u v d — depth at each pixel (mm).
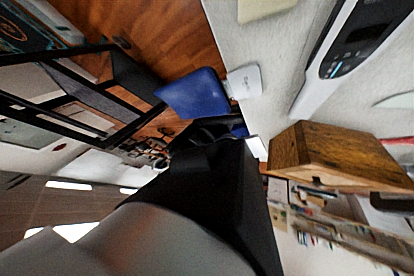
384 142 266
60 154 2930
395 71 158
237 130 666
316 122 283
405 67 152
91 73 1445
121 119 1066
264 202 51
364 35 112
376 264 1867
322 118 269
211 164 53
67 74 591
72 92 816
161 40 781
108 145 634
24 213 1974
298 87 221
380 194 398
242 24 161
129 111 801
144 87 1099
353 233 2275
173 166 63
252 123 376
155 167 2112
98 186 4421
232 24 168
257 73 213
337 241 2264
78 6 752
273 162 328
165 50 839
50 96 1318
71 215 2330
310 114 216
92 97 780
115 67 966
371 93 191
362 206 2221
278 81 223
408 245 1907
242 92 264
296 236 2544
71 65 1324
